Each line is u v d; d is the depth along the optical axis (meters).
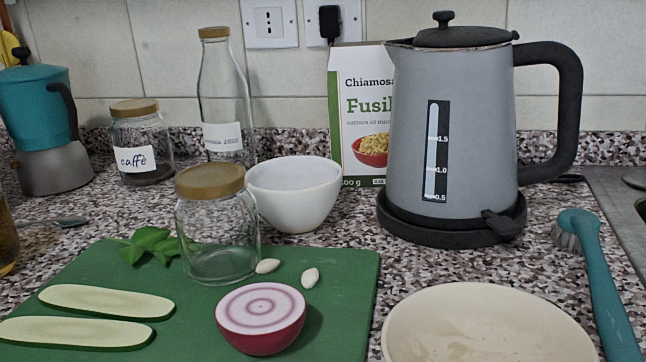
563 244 0.542
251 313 0.402
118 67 0.899
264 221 0.655
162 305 0.470
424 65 0.526
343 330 0.431
